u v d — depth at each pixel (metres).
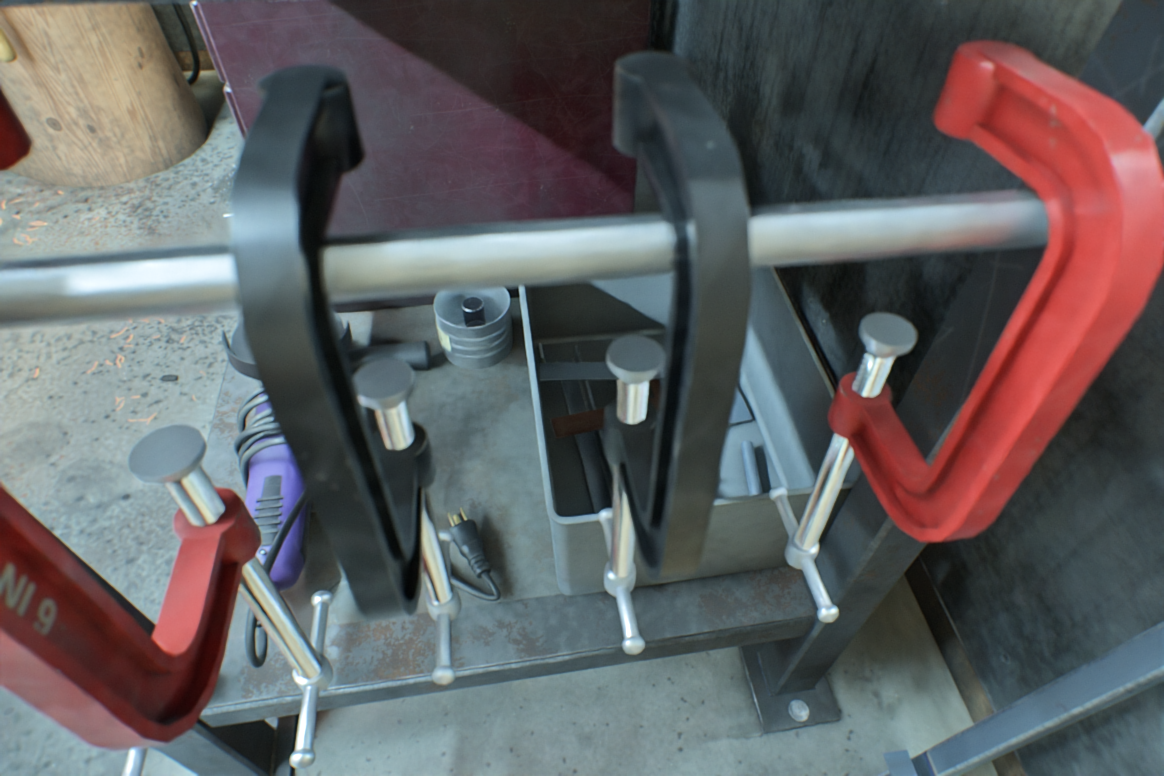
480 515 0.700
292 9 0.613
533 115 0.724
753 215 0.175
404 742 0.754
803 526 0.361
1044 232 0.186
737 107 1.322
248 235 0.133
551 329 0.848
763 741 0.768
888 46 0.815
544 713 0.779
